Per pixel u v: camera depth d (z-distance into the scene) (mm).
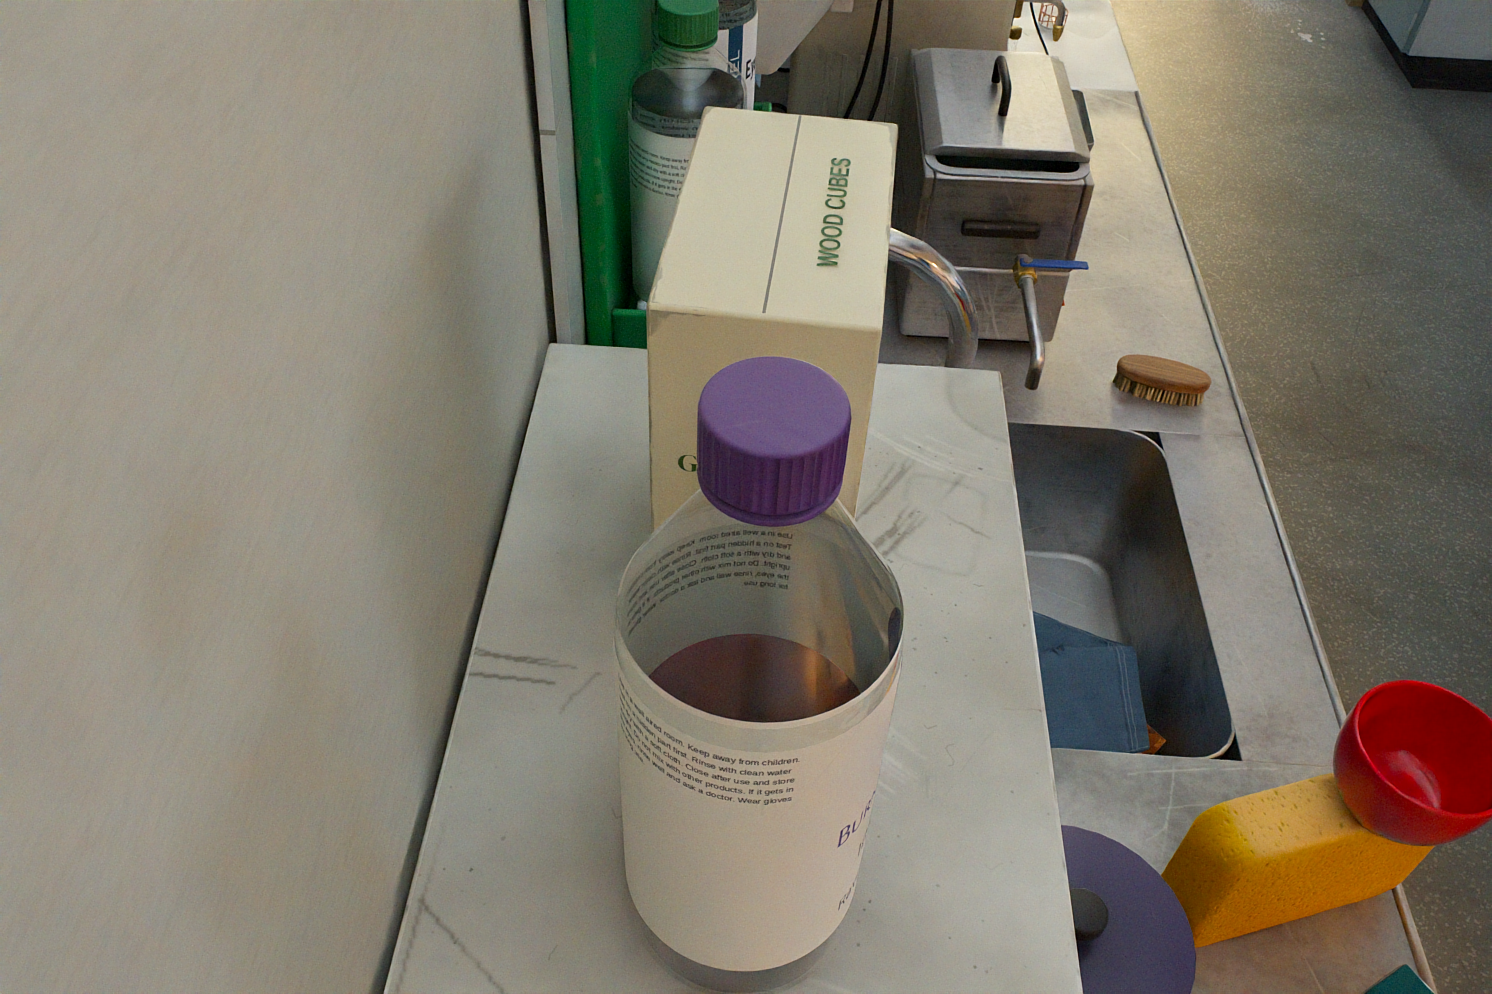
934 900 420
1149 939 710
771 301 380
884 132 449
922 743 463
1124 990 689
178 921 255
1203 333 1446
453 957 403
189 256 241
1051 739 1203
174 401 238
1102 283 1508
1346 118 3610
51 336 196
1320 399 2757
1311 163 3435
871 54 1550
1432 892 1957
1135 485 1358
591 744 459
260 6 266
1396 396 2770
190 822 258
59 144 195
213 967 274
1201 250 3138
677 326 381
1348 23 4030
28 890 200
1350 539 2470
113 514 219
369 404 356
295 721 314
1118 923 716
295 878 322
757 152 438
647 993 396
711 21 624
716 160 434
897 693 478
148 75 221
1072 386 1376
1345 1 4141
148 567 233
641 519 537
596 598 506
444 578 456
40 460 195
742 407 264
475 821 436
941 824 440
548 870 424
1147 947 706
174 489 241
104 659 219
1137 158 1706
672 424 410
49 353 196
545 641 491
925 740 463
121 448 220
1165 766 1045
